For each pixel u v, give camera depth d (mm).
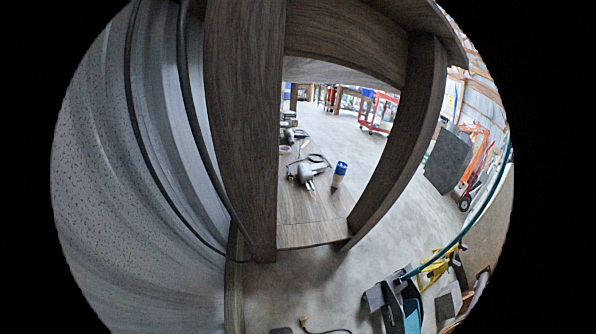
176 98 163
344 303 343
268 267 494
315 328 266
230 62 97
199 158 289
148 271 79
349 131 2109
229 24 66
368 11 70
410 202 792
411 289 231
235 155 169
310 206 536
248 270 474
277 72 111
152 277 81
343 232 436
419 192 891
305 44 138
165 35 64
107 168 50
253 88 120
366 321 243
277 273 474
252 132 152
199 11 54
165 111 144
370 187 355
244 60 98
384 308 243
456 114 1406
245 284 421
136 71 55
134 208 88
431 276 228
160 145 160
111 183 56
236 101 126
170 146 180
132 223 80
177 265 145
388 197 291
